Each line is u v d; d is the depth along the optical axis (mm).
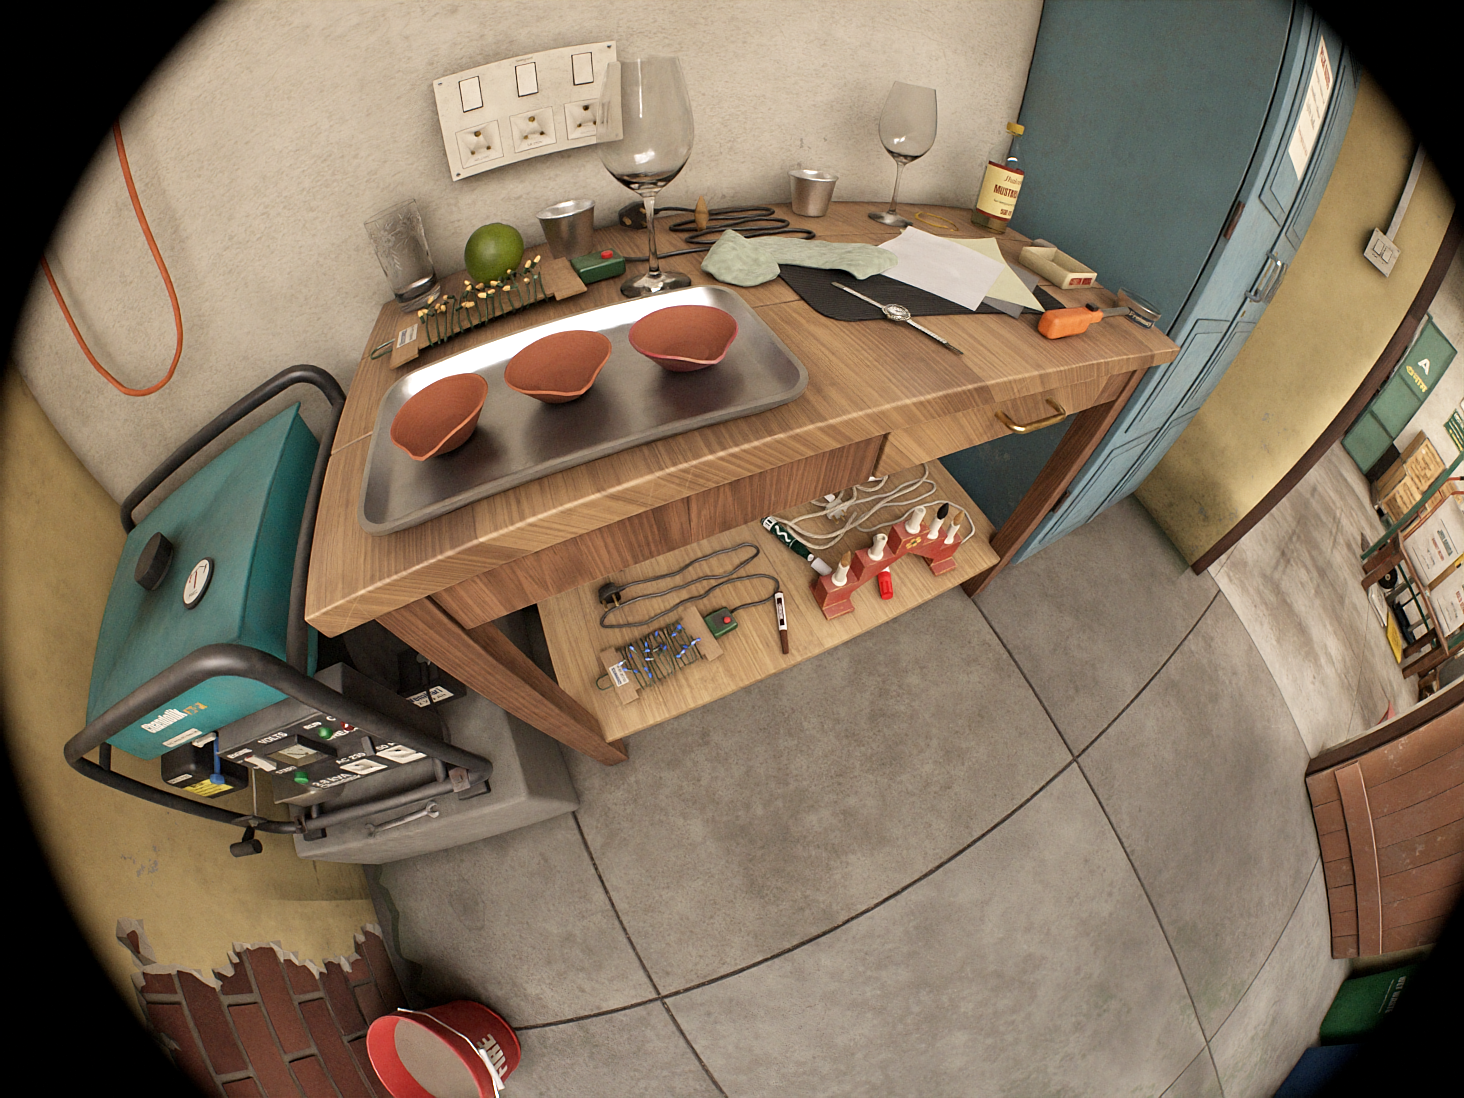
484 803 588
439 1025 388
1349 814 507
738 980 661
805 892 772
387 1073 272
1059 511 927
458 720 656
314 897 465
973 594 1126
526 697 475
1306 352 599
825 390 319
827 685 1017
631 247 470
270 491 299
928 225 587
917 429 406
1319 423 634
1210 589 1197
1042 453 910
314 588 214
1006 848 809
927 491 1085
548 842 791
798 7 319
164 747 205
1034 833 822
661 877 776
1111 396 565
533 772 676
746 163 520
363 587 218
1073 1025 530
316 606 207
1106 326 459
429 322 356
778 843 828
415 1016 381
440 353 349
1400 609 1107
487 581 311
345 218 315
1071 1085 419
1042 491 809
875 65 421
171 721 198
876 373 335
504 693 445
